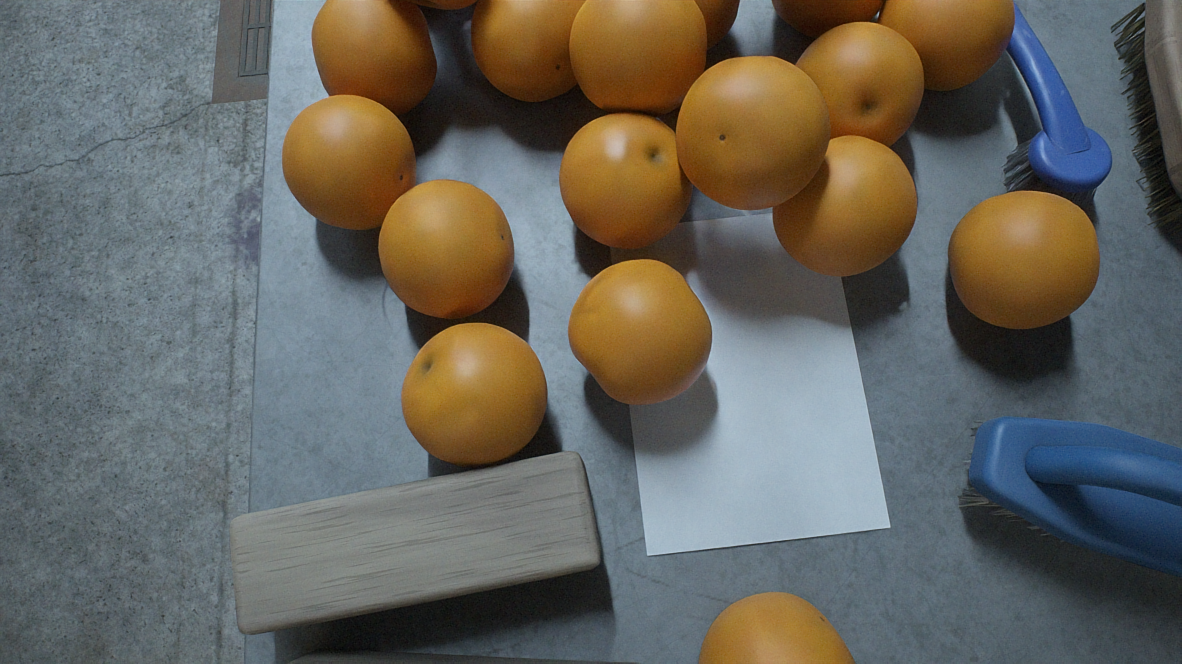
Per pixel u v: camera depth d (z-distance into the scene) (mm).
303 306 387
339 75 361
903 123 352
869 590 343
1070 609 338
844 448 359
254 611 306
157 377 1267
